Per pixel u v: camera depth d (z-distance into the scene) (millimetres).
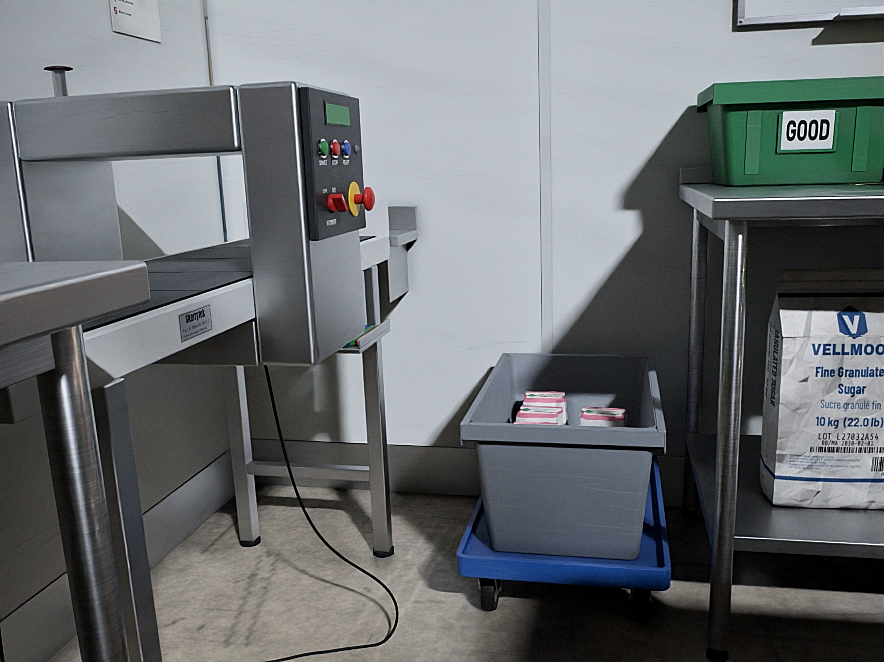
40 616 1571
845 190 1408
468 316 2212
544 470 1575
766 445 1651
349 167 1338
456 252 2180
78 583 660
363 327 1469
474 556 1607
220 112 1182
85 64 1692
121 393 901
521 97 2054
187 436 2123
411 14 2067
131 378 1873
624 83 1994
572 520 1596
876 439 1544
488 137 2094
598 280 2115
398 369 2291
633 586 1543
